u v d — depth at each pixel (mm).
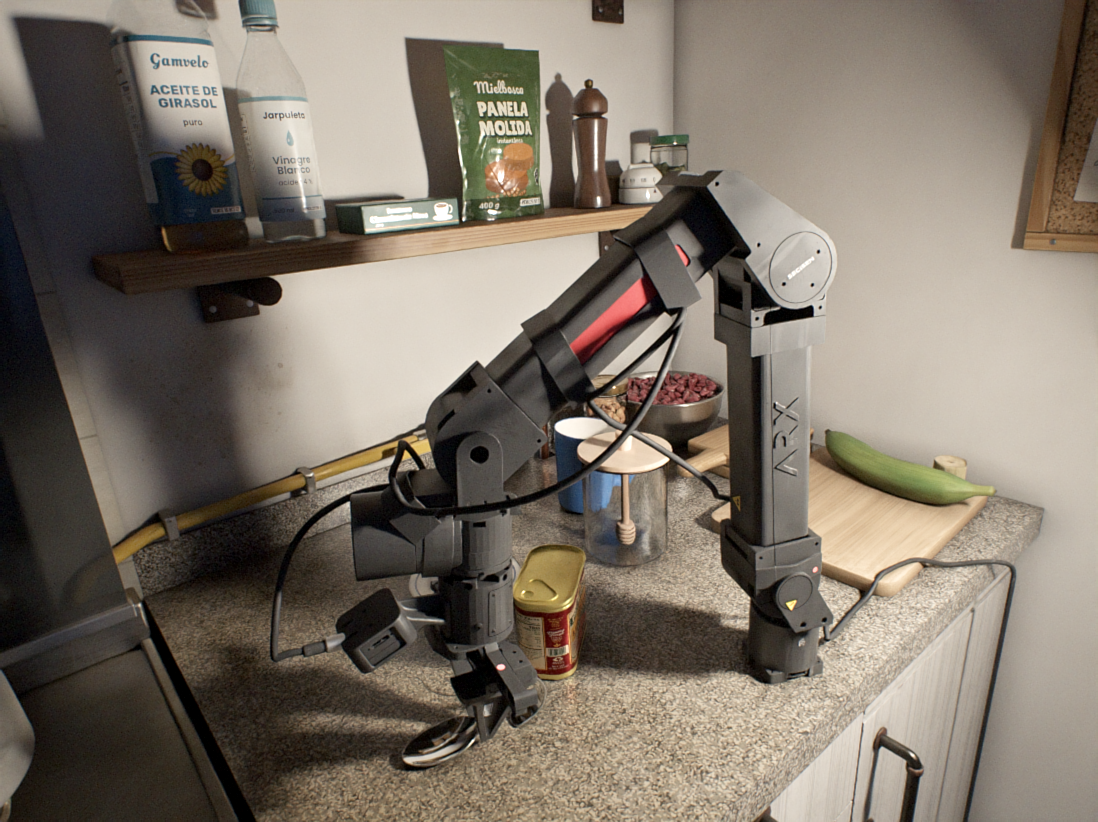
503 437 473
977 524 859
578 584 649
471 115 845
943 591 734
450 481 473
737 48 1052
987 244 863
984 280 875
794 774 567
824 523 844
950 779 976
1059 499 873
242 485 849
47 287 676
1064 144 770
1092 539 856
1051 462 869
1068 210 782
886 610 709
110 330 724
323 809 520
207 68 628
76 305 700
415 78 872
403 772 548
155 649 721
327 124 816
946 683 856
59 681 694
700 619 710
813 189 1016
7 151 635
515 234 840
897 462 895
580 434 969
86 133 674
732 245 477
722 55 1074
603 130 964
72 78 658
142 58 596
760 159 1069
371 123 849
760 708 592
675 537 866
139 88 604
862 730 706
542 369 469
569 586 637
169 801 552
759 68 1033
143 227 722
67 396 707
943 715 880
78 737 621
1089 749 920
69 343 698
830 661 642
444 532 485
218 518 839
